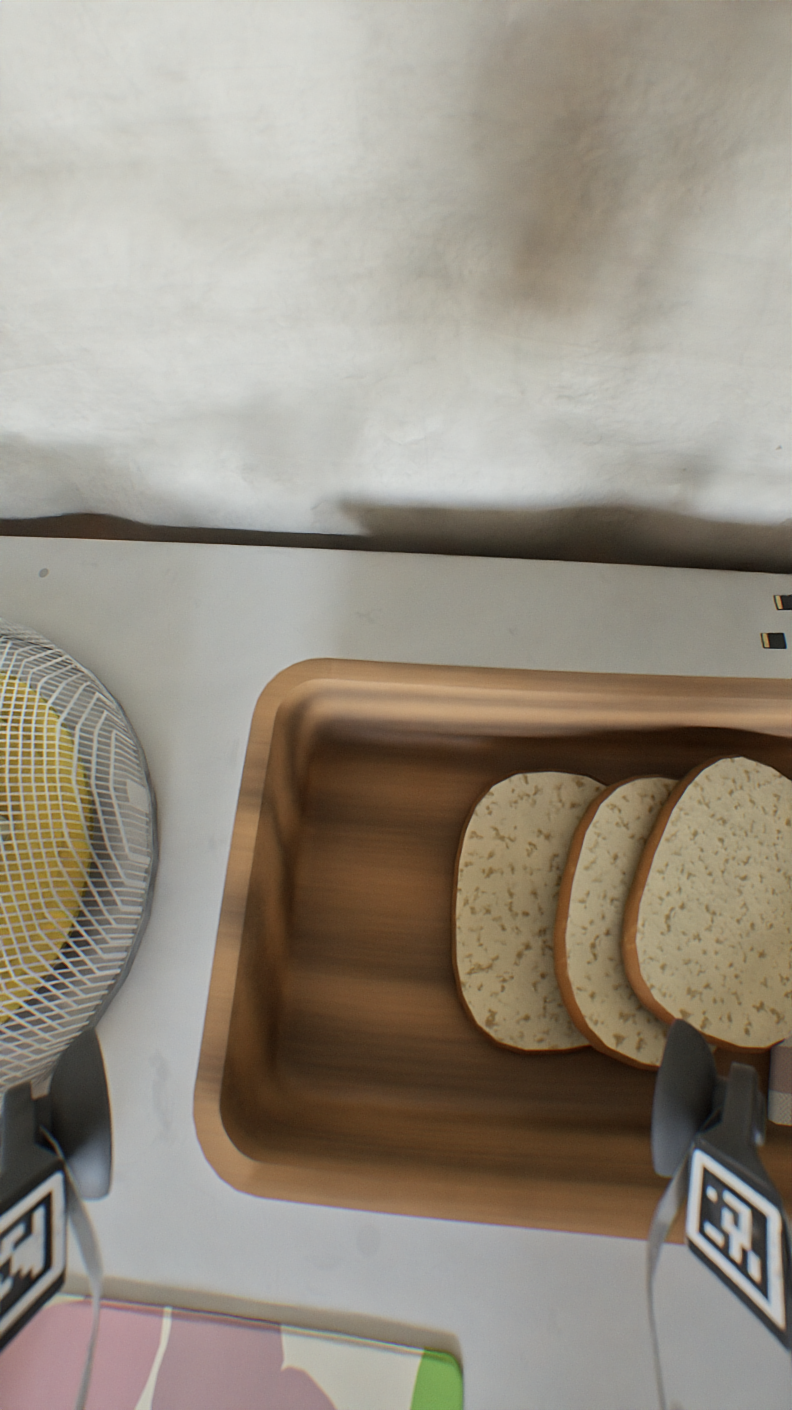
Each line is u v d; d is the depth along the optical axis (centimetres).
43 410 29.7
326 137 18.0
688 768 30.2
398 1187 17.9
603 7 14.3
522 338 24.8
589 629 34.7
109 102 16.8
